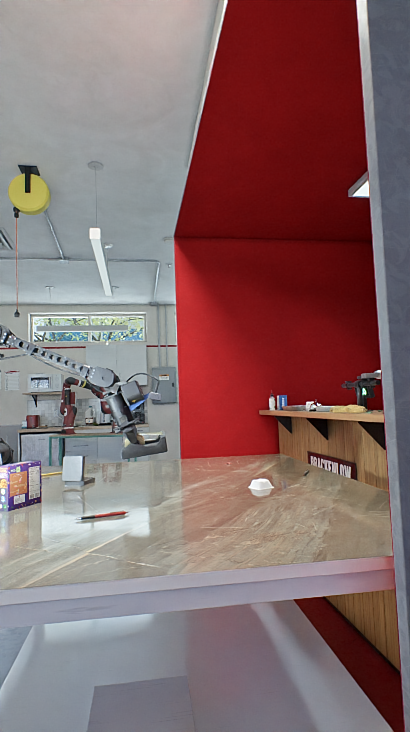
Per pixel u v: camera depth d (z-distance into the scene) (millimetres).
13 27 2428
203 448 3363
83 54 2616
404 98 605
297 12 1495
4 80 2772
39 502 1425
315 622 2444
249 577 799
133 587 771
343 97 1925
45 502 1429
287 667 1642
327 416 2214
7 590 744
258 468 1990
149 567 822
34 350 1525
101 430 6524
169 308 7410
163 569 809
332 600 2544
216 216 3105
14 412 6900
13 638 2391
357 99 1942
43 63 2664
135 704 1103
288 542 937
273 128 2126
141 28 2471
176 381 7331
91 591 761
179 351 3394
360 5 624
